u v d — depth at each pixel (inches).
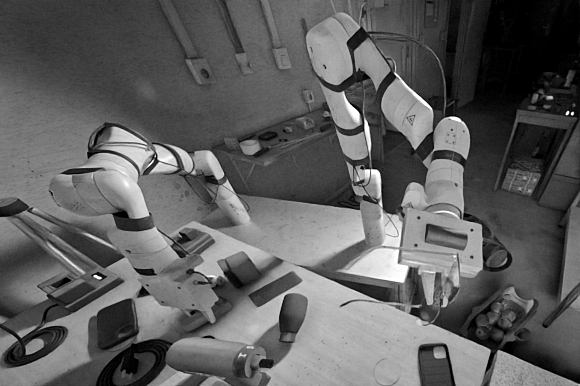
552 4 247.34
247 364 13.66
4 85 31.93
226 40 50.70
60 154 37.58
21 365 21.71
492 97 218.38
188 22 44.89
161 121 46.26
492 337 52.09
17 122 33.60
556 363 54.76
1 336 23.53
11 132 33.47
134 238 18.06
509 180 103.04
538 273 73.37
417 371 21.92
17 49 31.87
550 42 265.56
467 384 21.23
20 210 29.13
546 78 121.23
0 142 33.02
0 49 30.92
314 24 66.28
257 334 24.11
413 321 25.40
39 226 31.23
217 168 39.15
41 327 24.24
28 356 22.16
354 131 24.63
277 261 30.99
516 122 85.76
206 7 46.32
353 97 79.22
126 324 24.09
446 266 14.80
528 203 99.81
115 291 27.39
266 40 57.29
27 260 38.26
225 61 51.77
